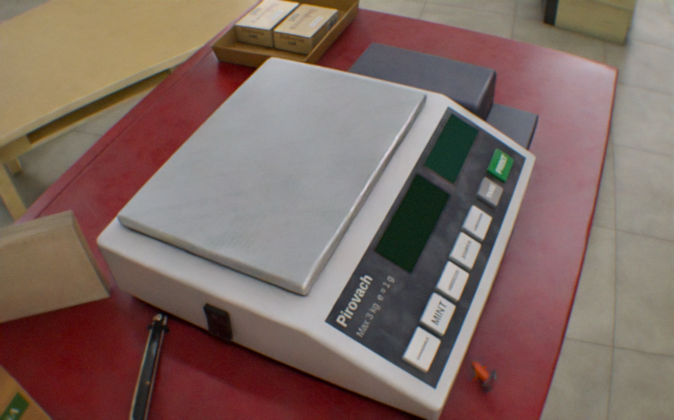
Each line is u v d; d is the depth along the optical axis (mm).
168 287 494
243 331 484
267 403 481
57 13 1824
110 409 480
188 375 502
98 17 1756
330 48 857
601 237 1765
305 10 872
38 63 1589
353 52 846
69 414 475
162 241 502
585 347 1502
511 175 591
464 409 465
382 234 501
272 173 532
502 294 542
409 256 497
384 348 446
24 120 1389
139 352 520
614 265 1685
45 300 540
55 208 658
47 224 490
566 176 646
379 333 451
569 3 2565
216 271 476
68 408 480
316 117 585
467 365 494
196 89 805
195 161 550
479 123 619
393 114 582
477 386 479
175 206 510
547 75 787
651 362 1442
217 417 473
